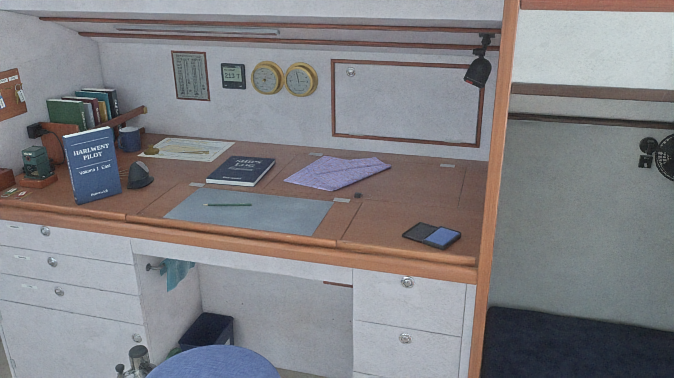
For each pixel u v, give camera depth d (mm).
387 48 2257
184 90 2623
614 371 2088
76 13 2129
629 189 2180
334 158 2403
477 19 1696
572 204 2261
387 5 1752
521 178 2278
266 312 2389
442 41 2094
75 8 2053
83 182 2002
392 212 1931
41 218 1960
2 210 2000
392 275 1696
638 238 2240
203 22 2123
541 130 2188
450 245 1719
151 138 2692
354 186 2139
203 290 2439
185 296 2326
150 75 2648
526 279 2436
